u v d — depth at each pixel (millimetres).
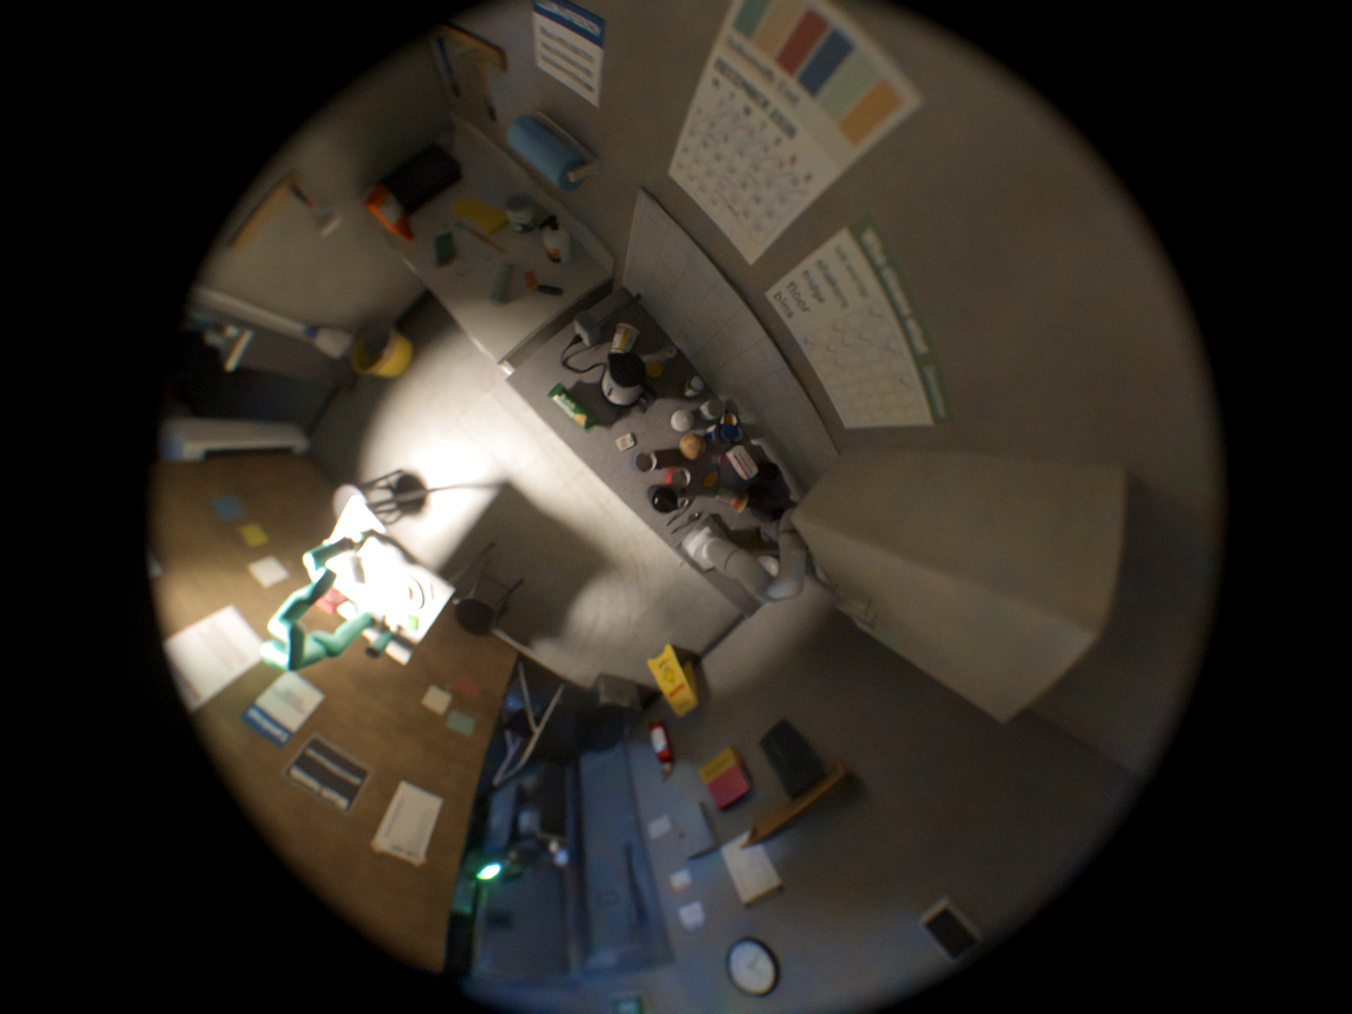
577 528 1828
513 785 1857
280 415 781
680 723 1902
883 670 1257
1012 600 198
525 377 806
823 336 480
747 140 221
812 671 1584
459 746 842
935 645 450
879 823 652
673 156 307
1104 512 134
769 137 202
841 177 204
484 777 1892
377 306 825
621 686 2078
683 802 1303
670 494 861
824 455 804
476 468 1512
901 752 856
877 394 483
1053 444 218
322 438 999
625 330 814
